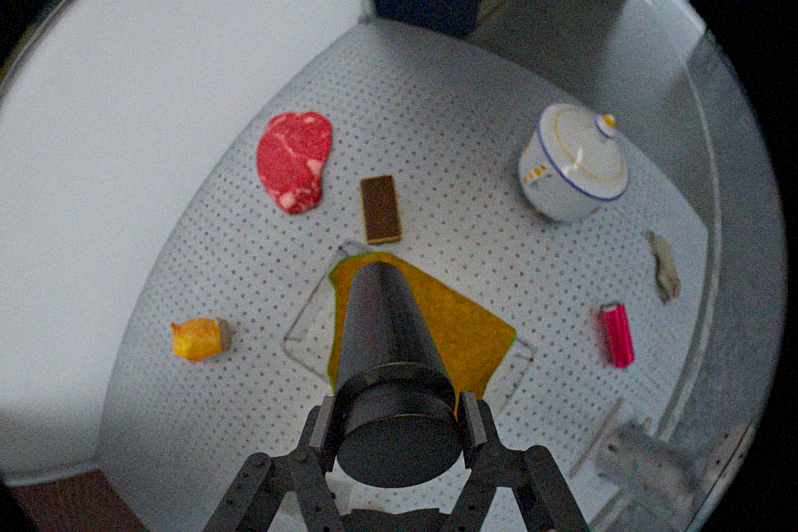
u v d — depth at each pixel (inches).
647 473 8.63
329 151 23.09
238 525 2.65
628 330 15.25
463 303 16.75
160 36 11.11
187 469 20.02
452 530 2.41
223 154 24.85
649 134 47.55
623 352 15.19
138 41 9.89
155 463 20.53
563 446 16.34
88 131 10.99
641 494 7.99
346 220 21.79
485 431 4.35
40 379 12.36
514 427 17.44
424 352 6.24
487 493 2.84
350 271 19.81
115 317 21.49
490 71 22.69
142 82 12.68
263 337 21.16
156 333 22.74
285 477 3.83
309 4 19.28
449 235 20.54
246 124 24.92
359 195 22.00
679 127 45.49
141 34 9.65
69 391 16.68
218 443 20.14
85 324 17.76
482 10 56.05
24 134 5.62
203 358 20.40
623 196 18.80
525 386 17.90
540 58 55.85
